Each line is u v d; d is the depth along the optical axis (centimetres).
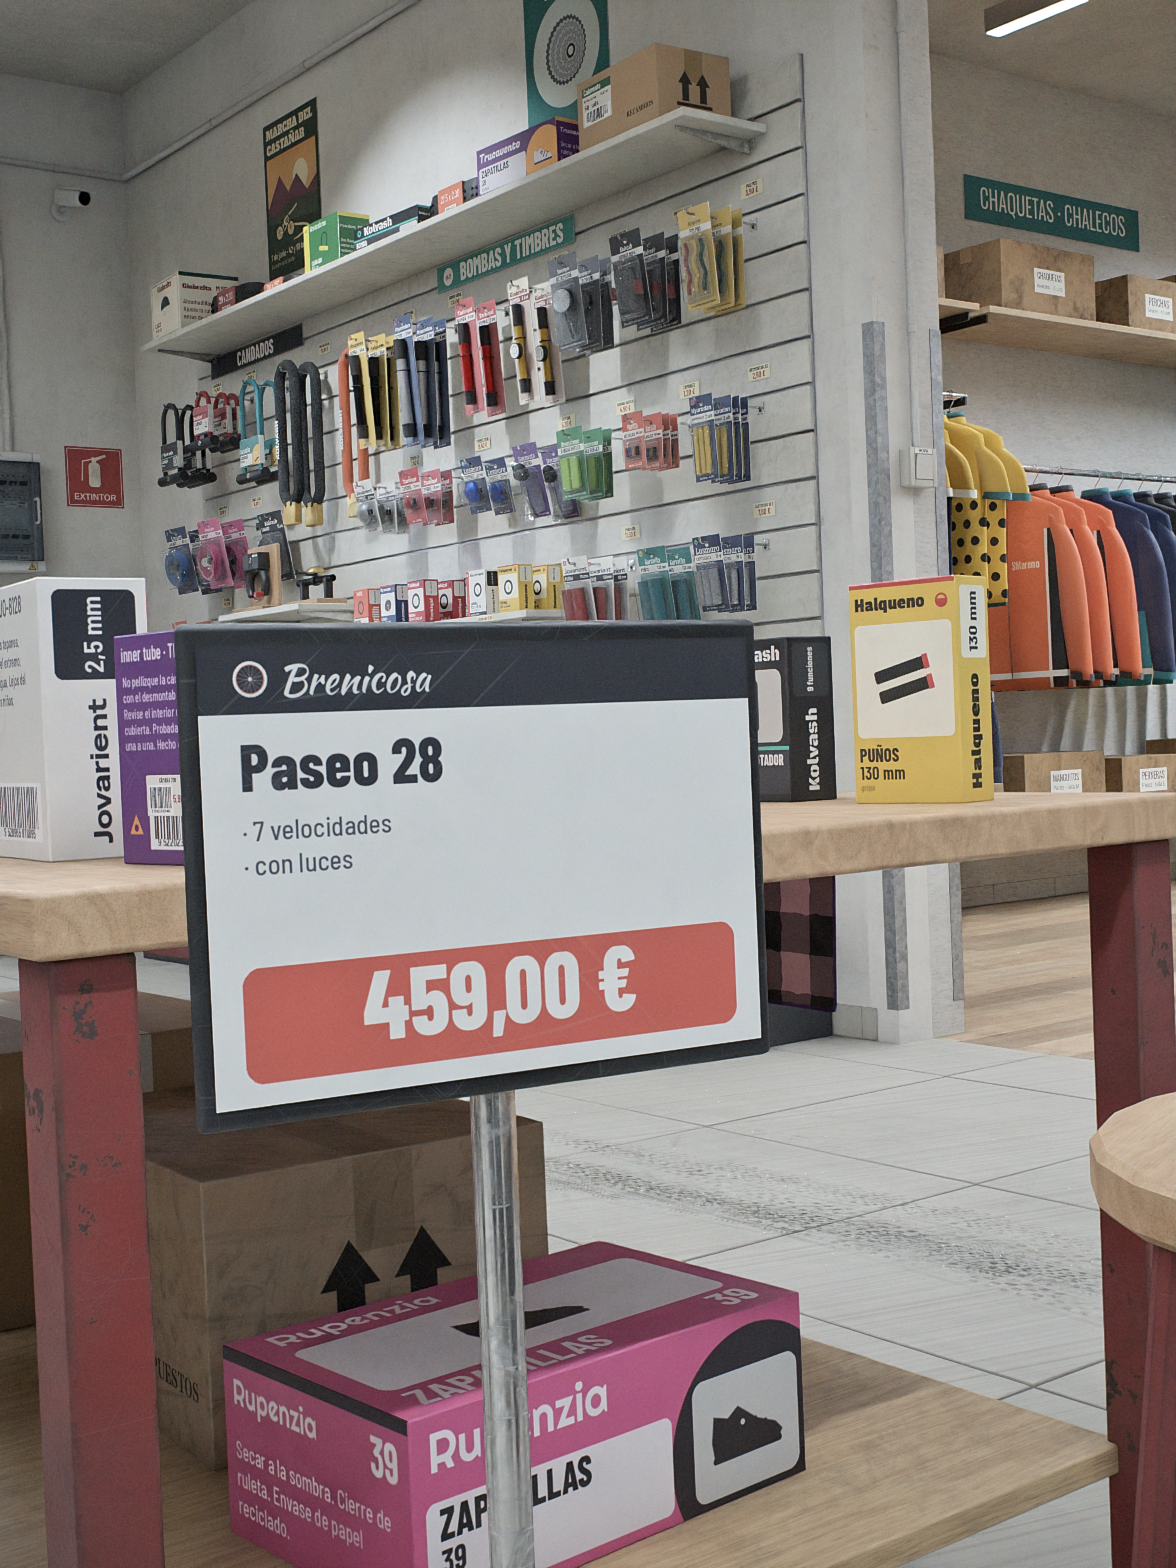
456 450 514.9
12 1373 153.6
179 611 659.1
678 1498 119.1
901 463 397.3
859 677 130.2
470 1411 108.4
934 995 404.0
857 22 392.9
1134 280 678.5
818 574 408.1
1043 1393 190.5
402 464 536.9
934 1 619.4
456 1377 112.5
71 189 647.6
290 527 590.0
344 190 558.0
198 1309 131.8
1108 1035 128.1
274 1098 43.5
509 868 46.5
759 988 50.1
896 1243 247.0
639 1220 263.5
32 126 656.0
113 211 673.7
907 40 400.1
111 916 81.5
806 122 406.0
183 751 42.6
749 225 419.0
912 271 397.6
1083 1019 419.7
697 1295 126.7
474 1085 46.1
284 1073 43.7
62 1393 82.1
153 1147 142.6
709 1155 301.9
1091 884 128.6
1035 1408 186.4
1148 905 126.6
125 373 676.2
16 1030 178.5
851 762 404.8
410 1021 45.2
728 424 409.7
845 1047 396.3
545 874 47.0
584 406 469.2
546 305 470.3
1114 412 728.3
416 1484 105.8
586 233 465.2
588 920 47.6
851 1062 378.7
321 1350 118.5
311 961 44.0
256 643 43.3
